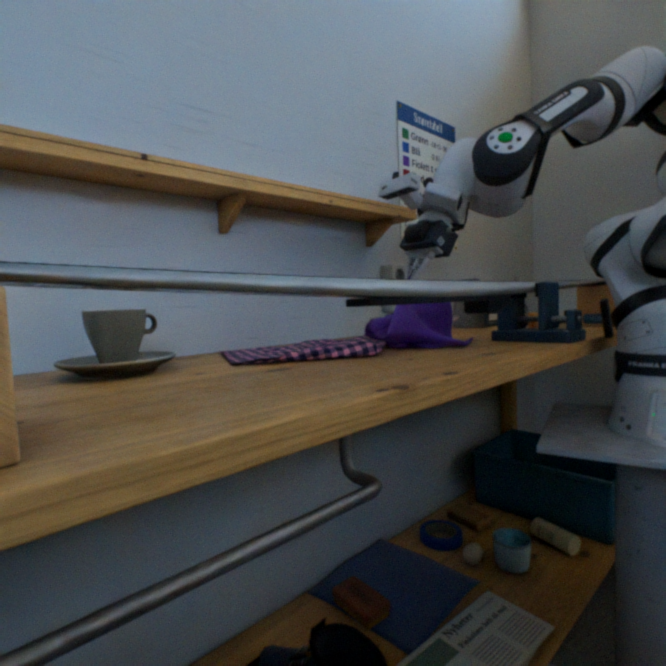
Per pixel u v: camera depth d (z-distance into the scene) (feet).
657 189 4.894
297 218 3.128
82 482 0.721
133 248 2.356
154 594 0.753
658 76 2.509
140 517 2.407
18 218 2.005
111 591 2.310
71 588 2.181
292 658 2.201
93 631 0.684
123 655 2.358
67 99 2.131
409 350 2.344
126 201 2.327
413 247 2.705
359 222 3.574
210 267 2.669
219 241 2.707
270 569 3.020
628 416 2.378
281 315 3.046
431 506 4.370
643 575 2.384
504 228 5.358
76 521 0.716
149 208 2.411
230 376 1.691
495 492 4.261
